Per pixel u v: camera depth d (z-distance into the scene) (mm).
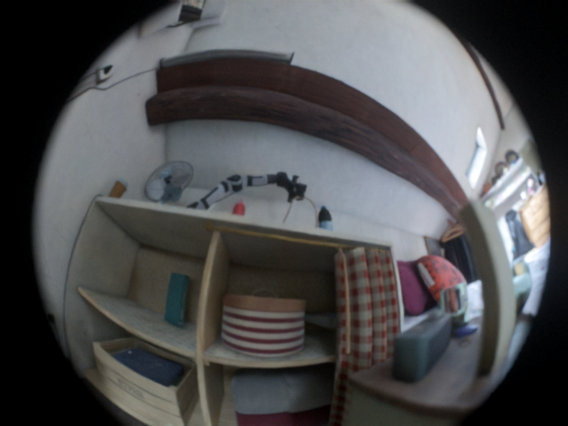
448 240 1225
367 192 1005
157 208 301
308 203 1031
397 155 629
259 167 843
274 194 966
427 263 719
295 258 597
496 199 714
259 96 436
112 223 333
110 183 291
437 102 469
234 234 417
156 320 337
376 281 357
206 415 122
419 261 781
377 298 334
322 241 442
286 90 480
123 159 331
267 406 214
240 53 292
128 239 459
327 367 431
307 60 440
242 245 491
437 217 1245
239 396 228
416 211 1158
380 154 643
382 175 922
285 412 228
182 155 708
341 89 450
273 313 369
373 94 560
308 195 992
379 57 361
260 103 459
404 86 472
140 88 198
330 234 415
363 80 505
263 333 335
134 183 465
